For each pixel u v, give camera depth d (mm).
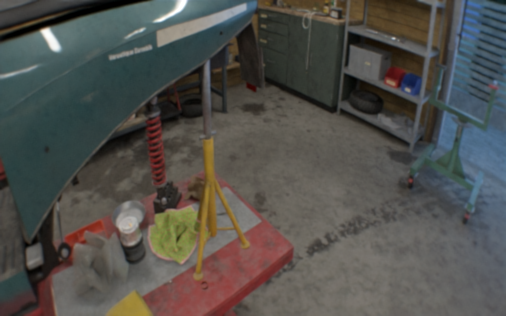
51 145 519
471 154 2785
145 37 595
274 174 2424
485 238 1776
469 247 1724
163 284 923
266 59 4043
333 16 3132
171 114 3052
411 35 2842
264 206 2107
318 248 1796
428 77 2801
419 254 1720
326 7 3348
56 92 493
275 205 2118
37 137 490
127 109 635
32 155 493
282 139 2897
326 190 2267
